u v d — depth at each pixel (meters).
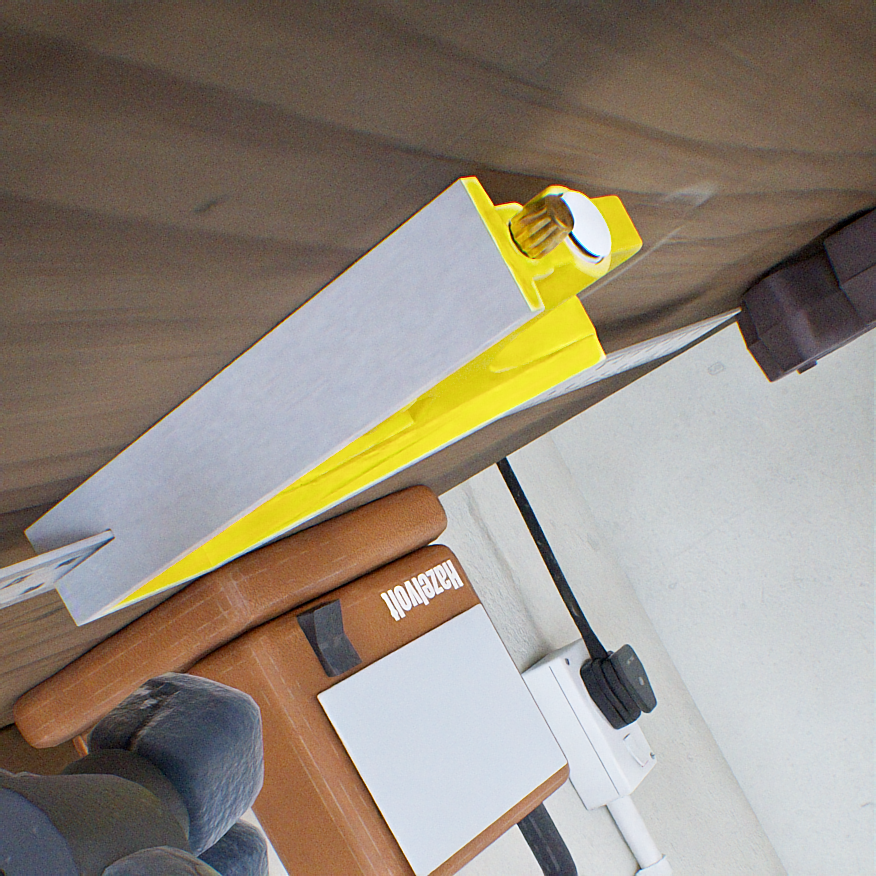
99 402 0.181
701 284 0.394
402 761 0.456
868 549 1.290
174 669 0.461
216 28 0.100
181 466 0.208
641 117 0.185
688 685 1.389
